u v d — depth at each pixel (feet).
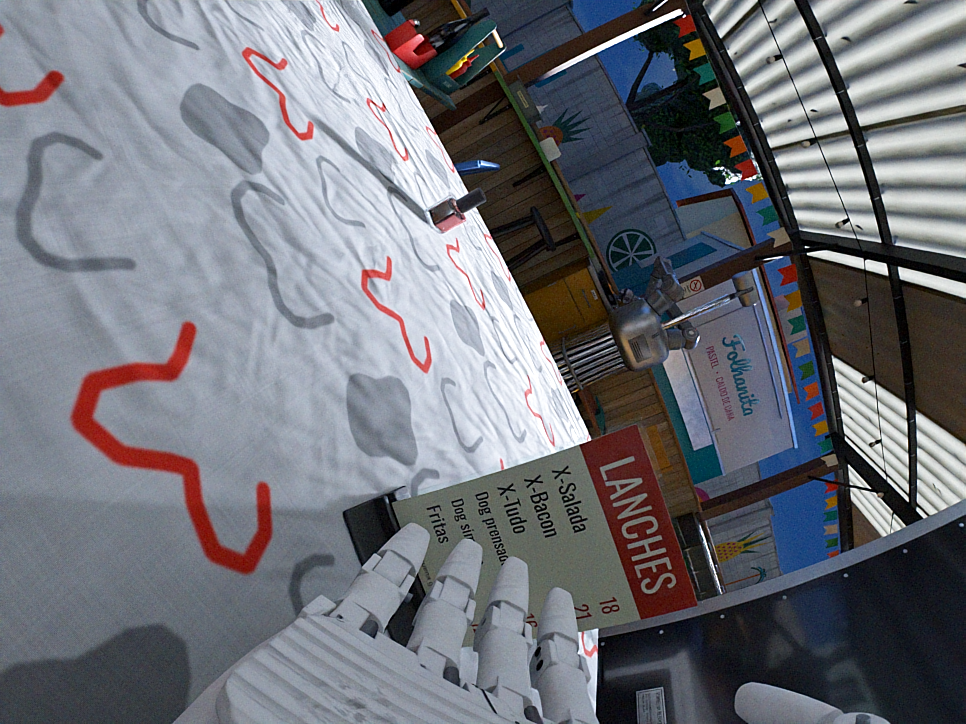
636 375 11.273
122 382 0.454
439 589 0.374
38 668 0.244
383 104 1.851
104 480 0.390
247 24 1.003
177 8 0.737
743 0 6.955
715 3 8.010
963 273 4.210
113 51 0.551
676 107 30.430
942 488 6.812
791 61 6.748
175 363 0.540
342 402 0.857
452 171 2.515
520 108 8.677
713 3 8.061
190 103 0.716
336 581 0.645
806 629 2.156
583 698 0.293
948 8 2.953
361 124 1.513
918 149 4.654
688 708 2.141
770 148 9.367
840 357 10.339
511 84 8.538
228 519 0.524
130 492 0.414
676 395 17.966
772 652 2.164
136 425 0.453
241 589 0.491
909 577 1.961
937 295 5.533
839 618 2.071
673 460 11.931
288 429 0.697
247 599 0.492
